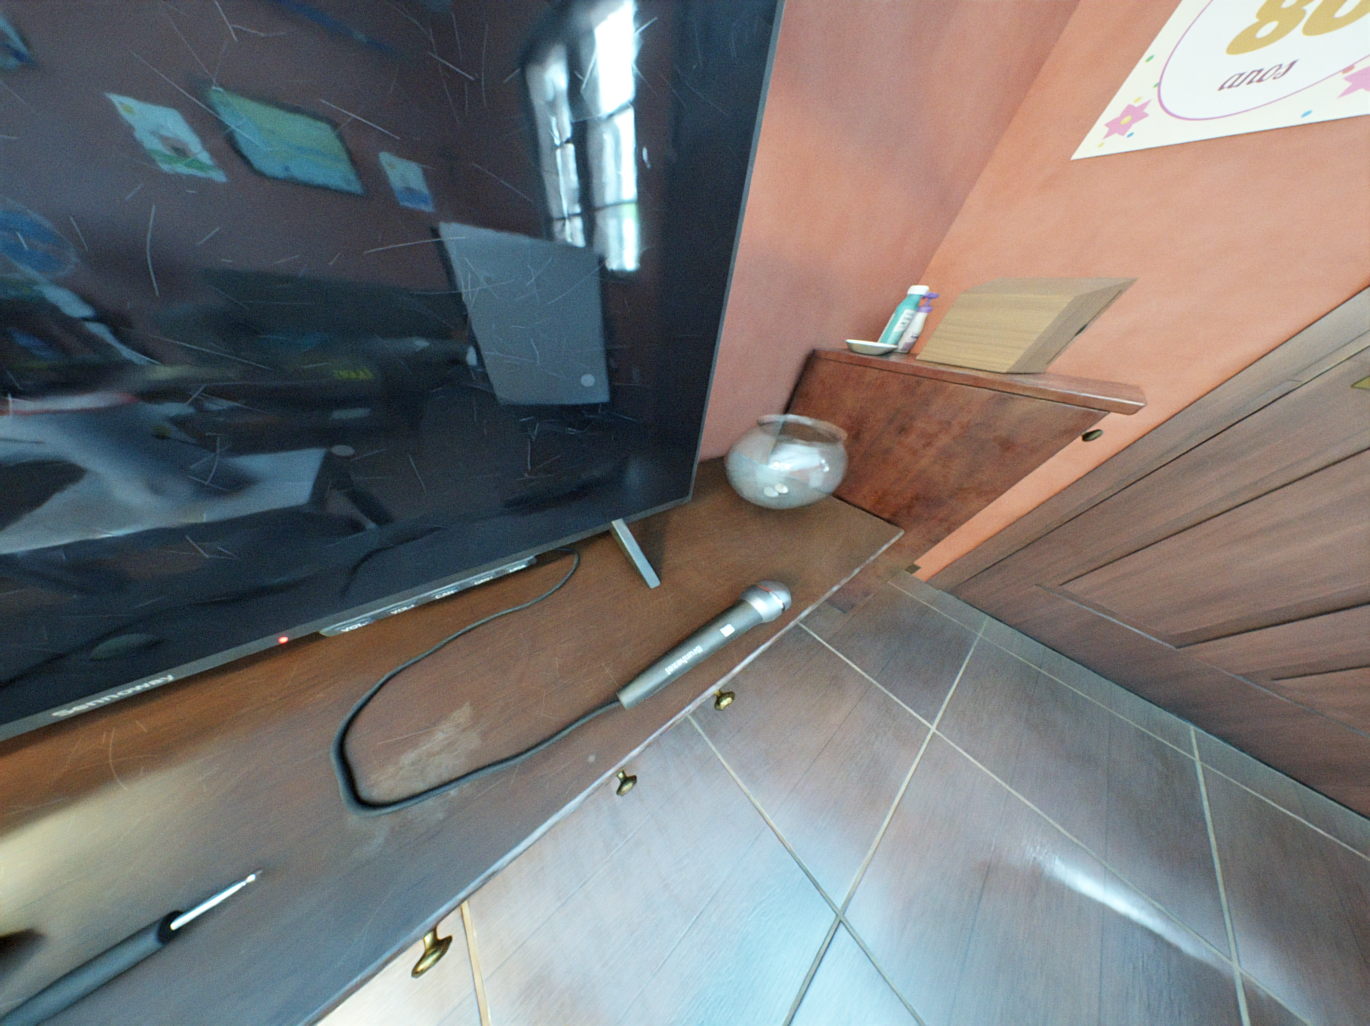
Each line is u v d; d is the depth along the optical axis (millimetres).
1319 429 493
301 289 134
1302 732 630
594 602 352
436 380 183
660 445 337
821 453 759
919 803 579
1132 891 508
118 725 225
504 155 141
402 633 302
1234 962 457
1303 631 581
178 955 153
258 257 123
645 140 166
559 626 323
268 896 170
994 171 617
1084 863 530
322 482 184
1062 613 840
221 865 177
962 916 471
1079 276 596
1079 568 783
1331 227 430
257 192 114
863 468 696
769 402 739
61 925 157
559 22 127
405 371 172
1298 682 611
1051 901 491
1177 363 559
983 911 477
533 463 259
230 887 166
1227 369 528
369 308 149
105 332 115
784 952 430
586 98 144
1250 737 685
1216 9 425
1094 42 495
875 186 498
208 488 157
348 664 274
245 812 195
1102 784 629
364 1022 365
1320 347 462
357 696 254
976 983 423
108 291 110
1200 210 489
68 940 154
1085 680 822
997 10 421
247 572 192
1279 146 433
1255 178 452
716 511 533
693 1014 387
